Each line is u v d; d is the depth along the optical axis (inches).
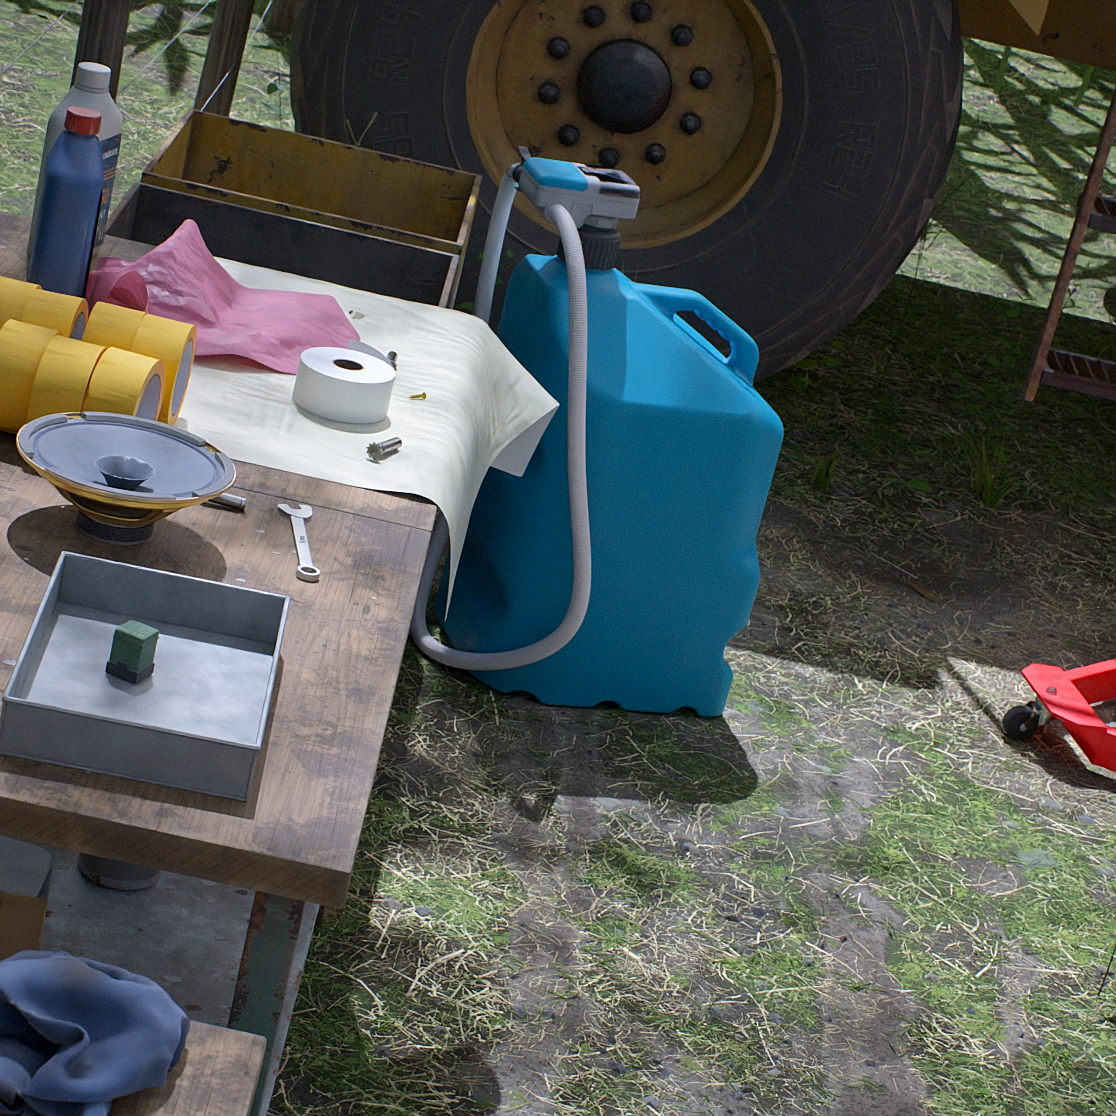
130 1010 72.43
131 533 104.38
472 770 169.77
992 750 189.72
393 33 219.36
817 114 221.25
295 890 86.30
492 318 227.35
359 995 143.75
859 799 178.10
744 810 173.03
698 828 169.41
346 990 143.91
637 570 177.71
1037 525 233.95
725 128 227.55
